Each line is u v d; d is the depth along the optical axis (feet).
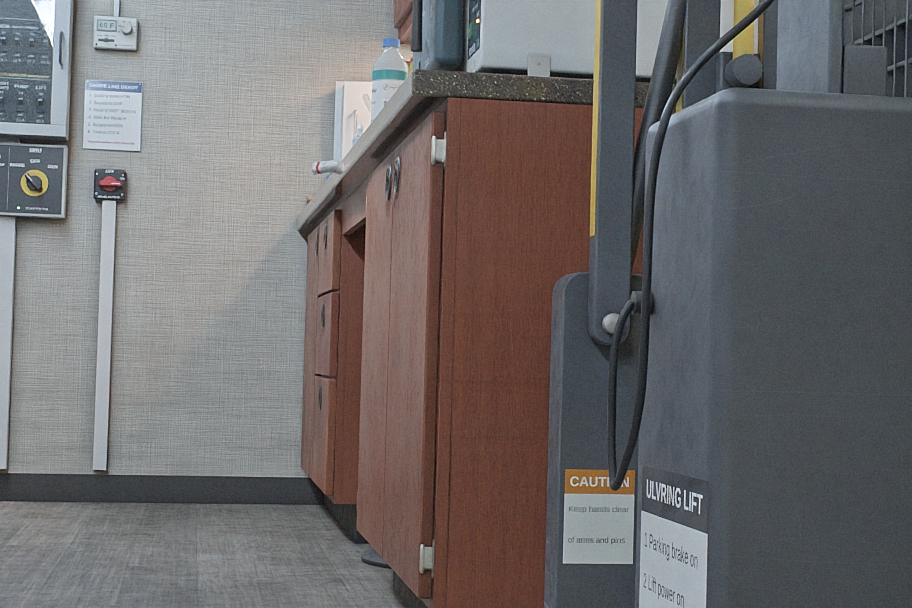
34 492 15.453
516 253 7.547
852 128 3.357
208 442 15.760
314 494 15.920
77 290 15.586
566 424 7.046
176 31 15.827
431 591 7.501
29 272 15.512
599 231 6.953
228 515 14.660
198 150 15.829
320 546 12.507
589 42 7.779
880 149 3.366
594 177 6.999
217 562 11.393
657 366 3.693
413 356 7.909
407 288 8.221
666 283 3.645
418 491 7.578
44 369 15.509
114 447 15.602
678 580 3.475
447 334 7.478
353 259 12.802
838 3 3.499
